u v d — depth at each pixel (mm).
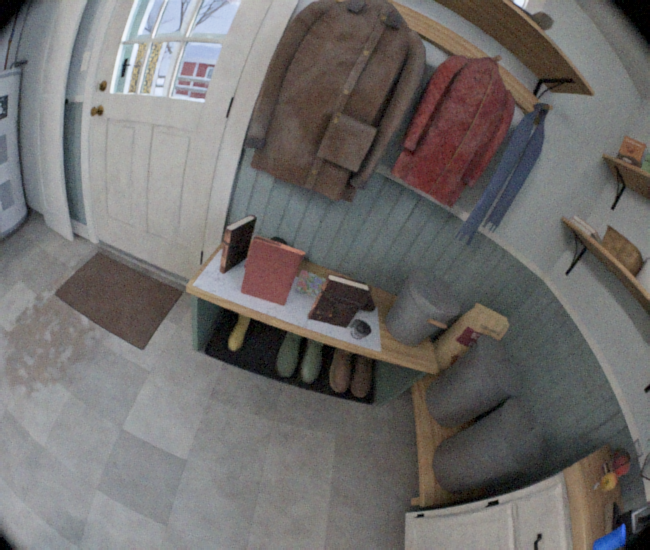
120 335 922
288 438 935
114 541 286
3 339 476
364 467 925
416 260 1102
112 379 766
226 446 806
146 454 628
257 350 1221
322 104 629
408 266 1127
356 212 997
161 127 812
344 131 643
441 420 1073
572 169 657
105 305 980
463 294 1188
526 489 343
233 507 620
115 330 924
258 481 741
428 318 823
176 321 1142
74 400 595
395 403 1270
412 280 884
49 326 715
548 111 524
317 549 567
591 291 699
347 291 805
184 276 1323
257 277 810
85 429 548
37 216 1058
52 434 431
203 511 561
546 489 282
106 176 955
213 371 1039
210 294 797
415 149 711
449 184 741
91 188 982
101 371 759
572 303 808
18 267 744
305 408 1079
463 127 612
